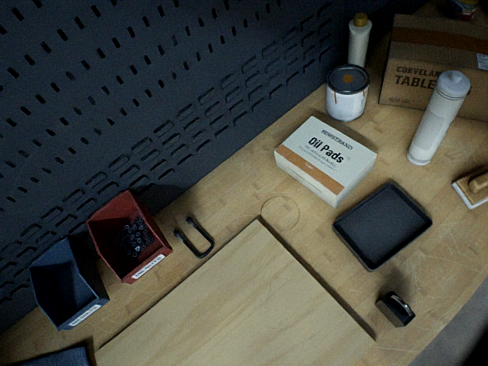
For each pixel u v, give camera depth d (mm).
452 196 497
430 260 459
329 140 579
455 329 1032
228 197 655
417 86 559
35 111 384
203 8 424
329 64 692
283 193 617
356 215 541
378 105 649
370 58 727
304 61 632
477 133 534
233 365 468
